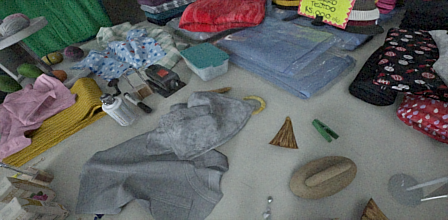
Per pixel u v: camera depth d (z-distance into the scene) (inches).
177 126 13.76
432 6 15.77
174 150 13.23
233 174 12.35
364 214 8.42
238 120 15.35
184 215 10.61
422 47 13.82
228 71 20.94
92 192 12.05
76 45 44.92
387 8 23.73
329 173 9.60
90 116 17.13
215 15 22.43
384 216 8.41
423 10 16.40
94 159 12.86
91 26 36.47
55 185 13.15
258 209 10.52
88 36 37.90
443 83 10.13
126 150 13.94
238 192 11.43
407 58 13.00
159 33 27.80
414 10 17.10
